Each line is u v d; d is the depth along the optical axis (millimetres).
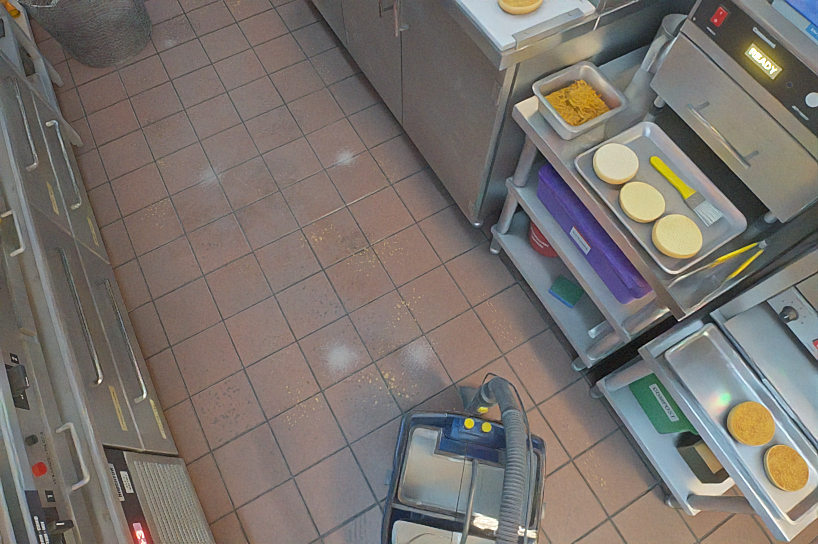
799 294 930
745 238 1024
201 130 2080
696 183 1072
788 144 871
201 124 2093
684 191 1056
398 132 2075
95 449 995
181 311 1758
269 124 2091
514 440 736
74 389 1042
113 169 2002
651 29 1241
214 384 1660
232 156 2026
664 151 1108
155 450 1286
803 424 1045
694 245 980
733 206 1027
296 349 1705
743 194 1067
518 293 1788
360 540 1471
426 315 1755
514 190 1431
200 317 1750
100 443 1024
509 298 1781
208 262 1835
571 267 1343
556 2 1068
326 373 1672
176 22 2344
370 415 1618
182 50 2268
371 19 1645
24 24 2071
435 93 1472
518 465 706
